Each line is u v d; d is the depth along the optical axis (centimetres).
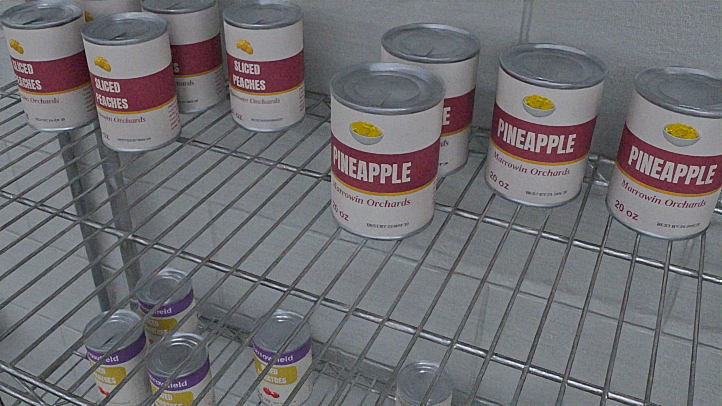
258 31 64.5
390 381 43.6
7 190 120.0
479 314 88.5
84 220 58.1
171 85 66.3
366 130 50.6
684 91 53.8
